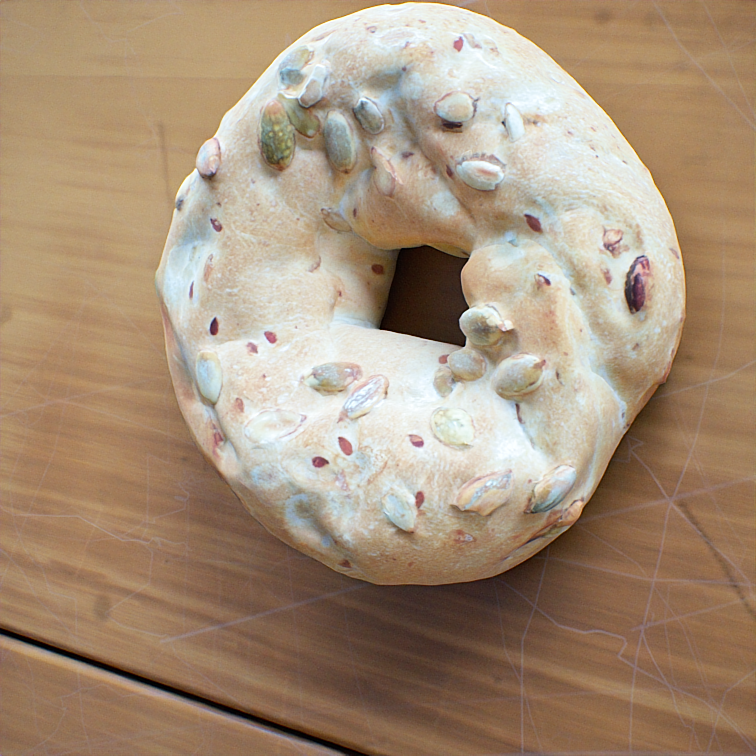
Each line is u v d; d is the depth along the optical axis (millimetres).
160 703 312
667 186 262
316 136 265
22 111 338
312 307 272
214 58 312
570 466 247
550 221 245
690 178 260
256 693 300
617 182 245
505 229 251
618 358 247
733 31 258
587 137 247
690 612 257
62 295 330
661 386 262
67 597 326
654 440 262
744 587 253
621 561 264
